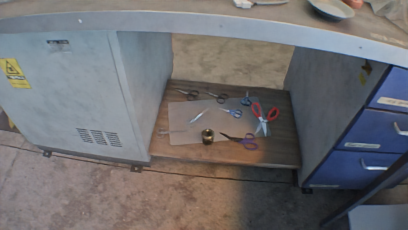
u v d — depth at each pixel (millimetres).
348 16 453
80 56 662
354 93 679
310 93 1048
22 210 969
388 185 995
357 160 828
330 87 851
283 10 478
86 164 1175
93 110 853
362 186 1003
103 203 1051
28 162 1144
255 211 1073
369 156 803
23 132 1043
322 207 1086
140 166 1188
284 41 469
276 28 449
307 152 1019
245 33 465
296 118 1211
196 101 1272
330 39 451
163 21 458
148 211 1047
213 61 1763
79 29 478
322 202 1104
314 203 1101
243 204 1094
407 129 668
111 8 453
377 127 674
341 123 749
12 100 851
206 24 458
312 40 459
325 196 1125
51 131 1001
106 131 951
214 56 1803
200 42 1917
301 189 1147
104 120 894
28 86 777
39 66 699
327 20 466
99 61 673
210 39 1953
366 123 664
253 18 444
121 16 453
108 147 1048
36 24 466
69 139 1035
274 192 1137
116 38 610
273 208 1084
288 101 1313
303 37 457
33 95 815
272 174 1201
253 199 1111
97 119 894
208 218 1044
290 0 520
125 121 887
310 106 1037
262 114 1238
